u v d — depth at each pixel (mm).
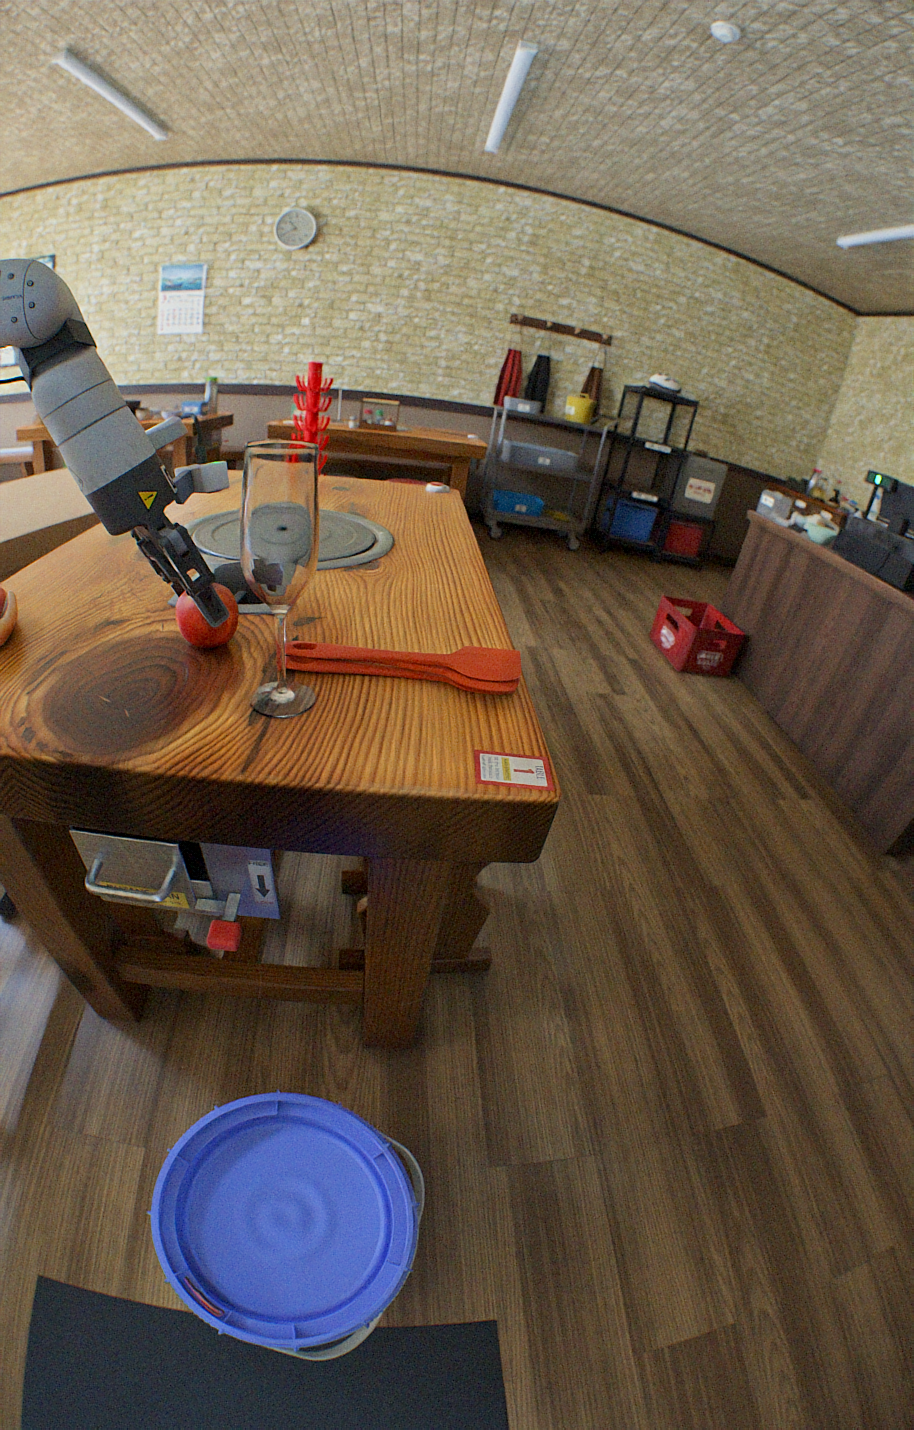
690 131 1536
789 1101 794
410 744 427
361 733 429
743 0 625
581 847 1338
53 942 610
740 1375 378
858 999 996
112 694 416
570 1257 567
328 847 414
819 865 1381
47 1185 495
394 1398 366
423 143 2154
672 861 1335
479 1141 722
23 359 297
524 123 1801
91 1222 476
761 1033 926
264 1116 515
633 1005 973
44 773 350
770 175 1689
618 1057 874
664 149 1774
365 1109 742
